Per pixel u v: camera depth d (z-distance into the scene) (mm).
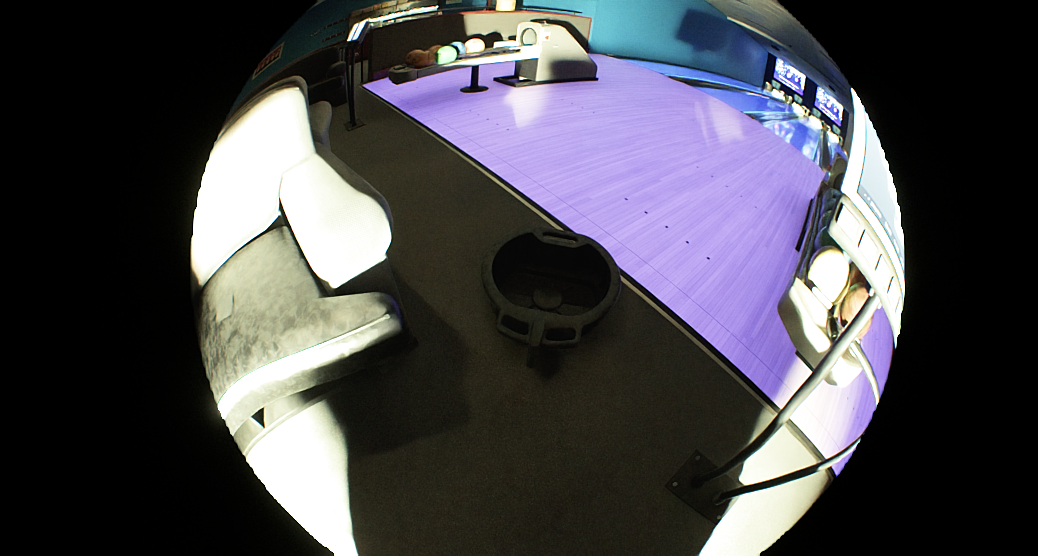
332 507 547
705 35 7614
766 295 1365
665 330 1188
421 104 2618
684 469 803
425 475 740
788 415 434
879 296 217
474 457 810
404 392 916
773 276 1471
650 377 1047
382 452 759
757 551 421
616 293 1079
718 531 610
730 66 10098
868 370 252
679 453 852
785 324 828
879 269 210
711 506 690
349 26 4656
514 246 1256
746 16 5414
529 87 3127
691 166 2195
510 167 1850
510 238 1206
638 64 5668
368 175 1725
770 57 12331
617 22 5488
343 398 850
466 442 839
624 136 2383
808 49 3811
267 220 704
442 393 938
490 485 754
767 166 2651
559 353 1087
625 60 5793
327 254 561
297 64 2127
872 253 220
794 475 429
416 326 1091
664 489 764
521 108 2595
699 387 1025
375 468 715
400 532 574
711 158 2399
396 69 2234
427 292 1197
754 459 804
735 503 685
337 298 607
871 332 1232
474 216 1523
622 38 5949
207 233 455
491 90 2966
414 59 2205
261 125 507
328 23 3988
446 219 1492
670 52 7283
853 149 221
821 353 684
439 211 1528
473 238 1421
